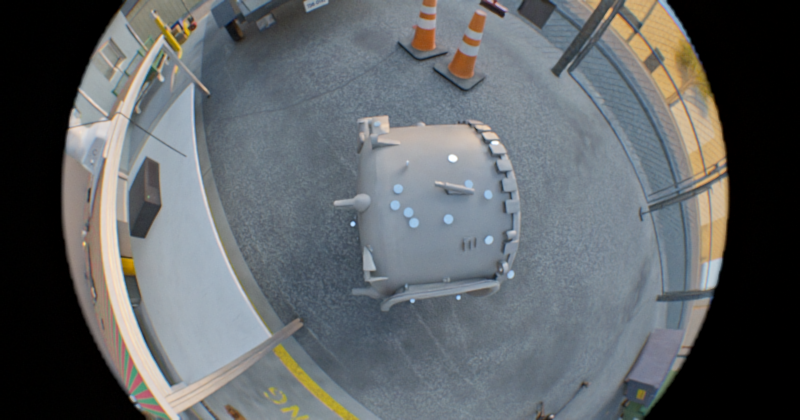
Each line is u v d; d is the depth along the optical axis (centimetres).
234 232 84.3
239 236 84.0
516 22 139.7
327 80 107.0
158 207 60.3
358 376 69.5
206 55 127.9
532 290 80.2
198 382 13.9
